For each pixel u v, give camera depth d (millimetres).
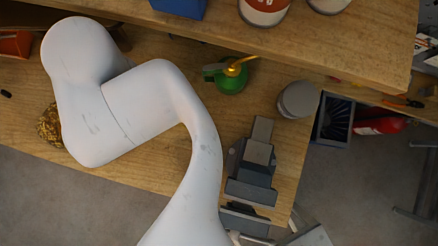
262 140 566
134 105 240
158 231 183
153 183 626
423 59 751
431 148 1365
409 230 1503
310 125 631
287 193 625
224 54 639
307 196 1514
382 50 264
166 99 247
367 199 1513
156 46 640
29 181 1520
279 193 625
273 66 638
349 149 1526
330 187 1516
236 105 634
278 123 632
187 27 266
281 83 636
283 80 636
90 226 1509
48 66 234
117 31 529
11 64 640
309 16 266
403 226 1504
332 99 1370
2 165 1525
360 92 876
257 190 498
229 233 568
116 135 241
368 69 264
